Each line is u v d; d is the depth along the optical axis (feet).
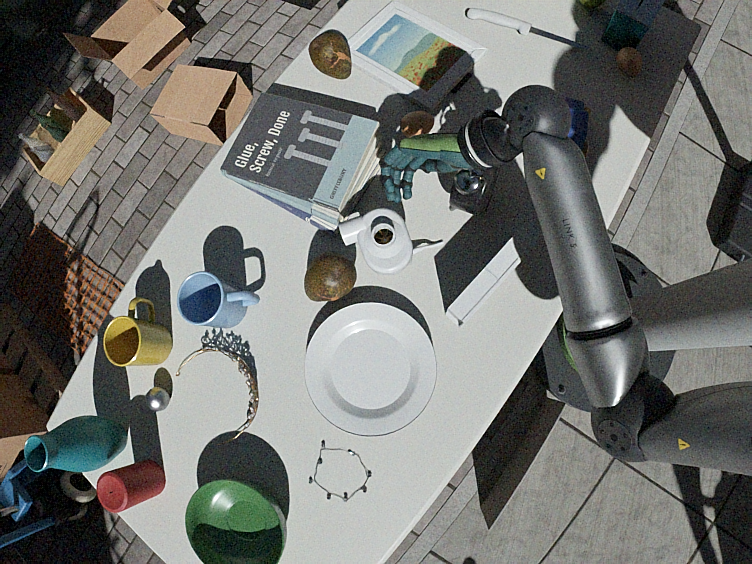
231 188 2.411
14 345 4.897
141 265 2.417
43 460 1.707
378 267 1.883
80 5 6.761
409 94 2.287
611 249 1.216
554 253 1.285
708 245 4.099
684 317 2.249
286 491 2.030
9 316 5.229
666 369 3.811
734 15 4.567
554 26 2.302
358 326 2.073
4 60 6.467
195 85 4.915
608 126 2.125
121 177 5.543
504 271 1.805
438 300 2.099
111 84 6.015
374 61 2.380
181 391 2.222
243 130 2.204
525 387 4.190
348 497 1.978
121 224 5.378
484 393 1.977
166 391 2.180
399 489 1.949
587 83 2.194
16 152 6.171
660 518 3.648
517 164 2.168
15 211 5.882
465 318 1.790
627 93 2.143
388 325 2.040
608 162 2.088
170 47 5.600
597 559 3.679
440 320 2.079
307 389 2.023
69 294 5.327
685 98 4.457
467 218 2.155
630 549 3.638
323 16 5.528
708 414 0.920
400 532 1.904
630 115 2.116
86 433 1.873
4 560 4.729
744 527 3.457
